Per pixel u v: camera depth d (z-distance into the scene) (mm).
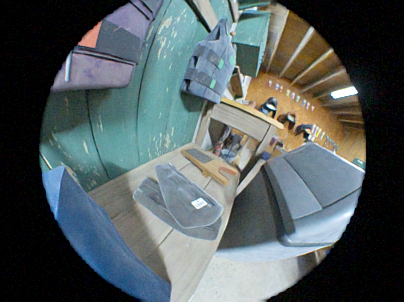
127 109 183
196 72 226
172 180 260
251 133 530
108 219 106
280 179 215
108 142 168
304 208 96
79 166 98
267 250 110
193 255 128
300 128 1398
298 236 65
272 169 278
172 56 191
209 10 101
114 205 155
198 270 94
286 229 96
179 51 194
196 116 547
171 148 481
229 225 336
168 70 219
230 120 571
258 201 260
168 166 341
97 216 69
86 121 94
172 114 361
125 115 186
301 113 1480
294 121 1353
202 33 188
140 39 58
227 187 388
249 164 585
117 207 156
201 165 402
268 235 126
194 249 143
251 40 288
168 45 153
